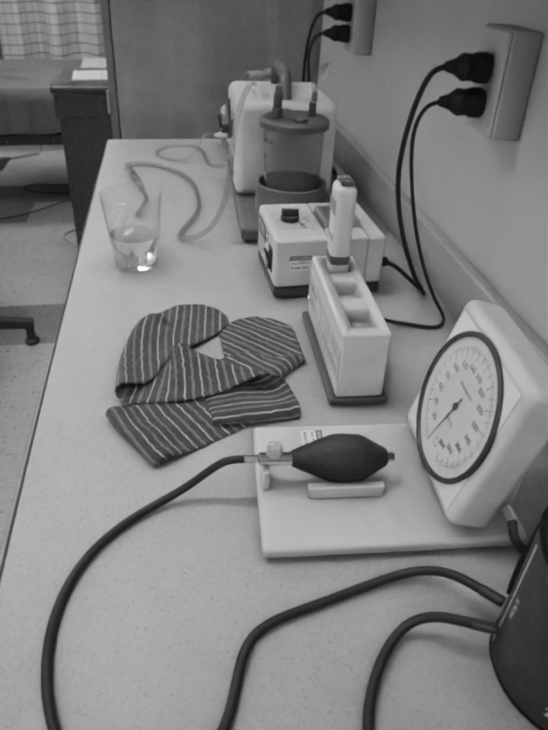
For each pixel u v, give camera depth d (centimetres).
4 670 43.4
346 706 42.5
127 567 51.2
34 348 229.4
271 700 42.6
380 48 118.9
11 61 349.3
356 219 89.2
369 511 55.3
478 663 45.4
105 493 57.9
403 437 63.8
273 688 43.4
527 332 70.7
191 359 73.0
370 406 70.4
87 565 51.2
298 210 89.4
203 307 86.7
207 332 81.2
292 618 47.6
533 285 72.2
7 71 318.9
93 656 44.7
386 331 65.5
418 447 59.1
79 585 49.6
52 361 75.4
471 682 44.2
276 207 94.5
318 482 58.0
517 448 47.7
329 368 71.9
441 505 56.3
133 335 77.7
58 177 387.6
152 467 61.0
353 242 86.7
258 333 81.4
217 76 164.9
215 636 46.5
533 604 39.0
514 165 74.6
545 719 40.5
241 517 56.2
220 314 85.3
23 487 58.0
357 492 56.2
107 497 57.5
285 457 55.9
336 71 151.1
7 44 369.0
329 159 114.2
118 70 160.1
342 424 67.6
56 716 40.5
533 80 69.3
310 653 45.7
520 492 60.2
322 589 50.3
